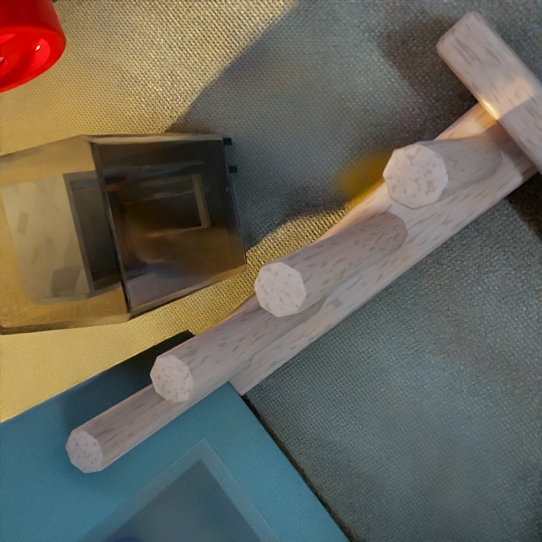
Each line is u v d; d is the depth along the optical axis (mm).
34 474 112
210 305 182
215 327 117
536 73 139
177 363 101
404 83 150
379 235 124
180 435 142
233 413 160
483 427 158
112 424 116
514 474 157
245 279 176
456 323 155
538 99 119
